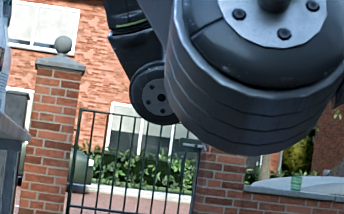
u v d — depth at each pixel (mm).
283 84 304
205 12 313
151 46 897
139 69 906
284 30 308
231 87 307
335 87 327
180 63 328
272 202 5200
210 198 5058
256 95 306
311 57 307
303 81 306
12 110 4660
